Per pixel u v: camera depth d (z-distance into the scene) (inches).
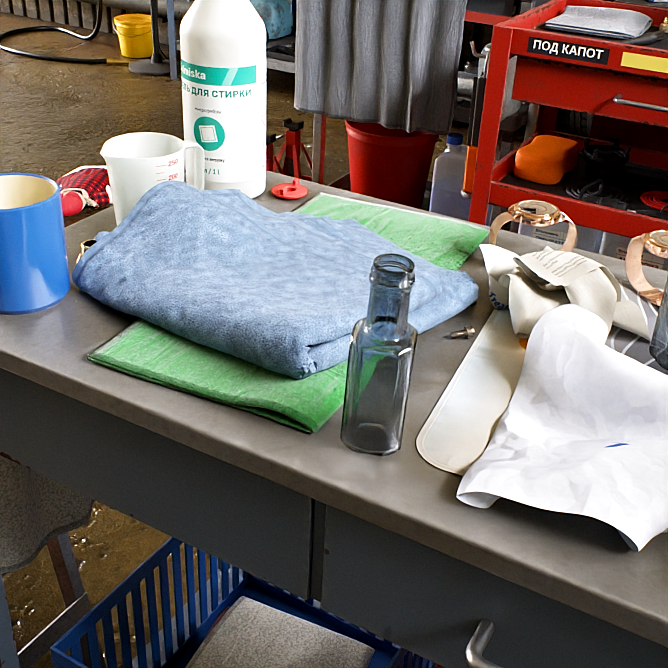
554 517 21.52
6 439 29.86
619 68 66.41
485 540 20.73
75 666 37.00
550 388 25.25
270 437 23.72
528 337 28.40
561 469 21.38
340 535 23.42
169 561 65.12
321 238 31.55
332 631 45.31
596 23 77.10
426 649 23.65
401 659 38.62
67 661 37.18
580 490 20.64
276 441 23.58
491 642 22.32
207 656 43.45
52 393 27.43
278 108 163.12
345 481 22.31
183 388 25.14
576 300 27.92
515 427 24.02
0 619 36.17
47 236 27.92
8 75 173.52
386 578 23.25
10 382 28.30
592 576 19.90
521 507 21.78
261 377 25.61
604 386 24.00
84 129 147.95
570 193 77.27
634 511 20.22
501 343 28.38
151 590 43.09
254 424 24.18
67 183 121.44
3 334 27.59
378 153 103.34
